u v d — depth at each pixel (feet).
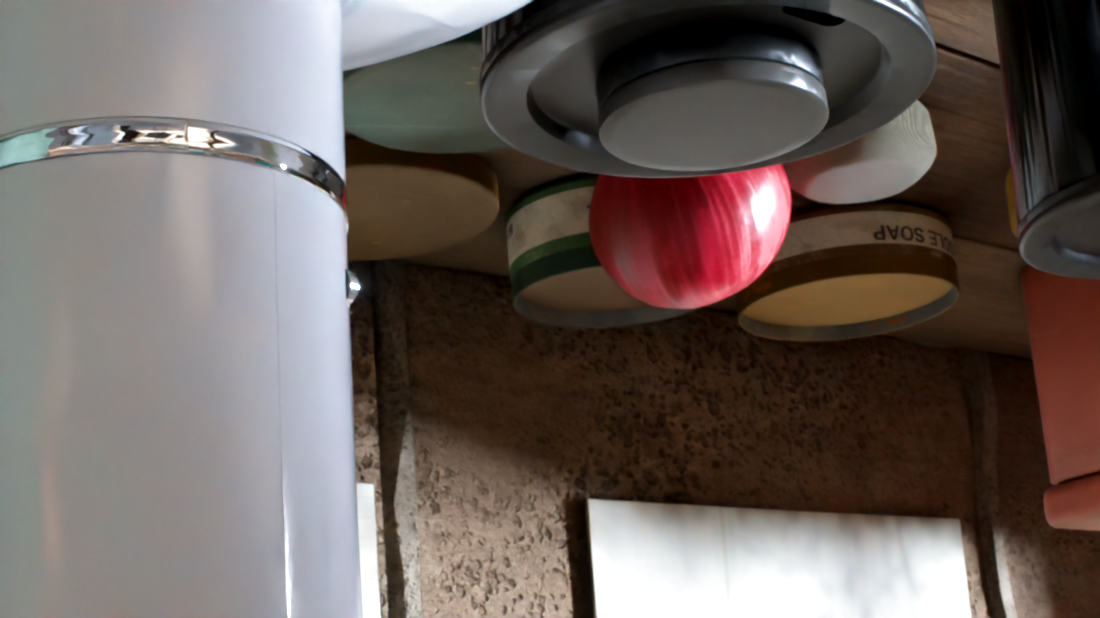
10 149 0.599
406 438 2.398
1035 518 3.229
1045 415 2.596
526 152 1.072
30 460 0.561
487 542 2.448
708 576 2.646
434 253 2.452
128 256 0.583
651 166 1.048
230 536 0.567
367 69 1.742
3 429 0.568
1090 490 2.498
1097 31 1.240
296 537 0.587
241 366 0.589
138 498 0.557
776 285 2.366
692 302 1.945
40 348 0.572
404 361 2.433
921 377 3.137
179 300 0.583
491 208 2.168
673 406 2.740
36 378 0.570
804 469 2.879
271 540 0.577
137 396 0.568
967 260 2.659
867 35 0.963
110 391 0.567
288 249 0.619
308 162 0.640
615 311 2.414
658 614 2.564
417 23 0.850
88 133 0.594
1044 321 2.618
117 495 0.556
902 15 0.913
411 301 2.493
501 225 2.357
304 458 0.600
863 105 1.043
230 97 0.617
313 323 0.623
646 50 0.949
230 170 0.609
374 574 2.293
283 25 0.646
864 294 2.511
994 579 3.078
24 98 0.604
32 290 0.580
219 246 0.597
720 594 2.650
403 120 1.881
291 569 0.581
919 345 3.160
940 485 3.082
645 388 2.716
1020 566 3.160
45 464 0.560
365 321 2.433
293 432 0.598
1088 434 2.523
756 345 2.895
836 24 0.948
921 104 1.972
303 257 0.626
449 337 2.515
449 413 2.475
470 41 1.703
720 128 0.996
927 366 3.157
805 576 2.772
